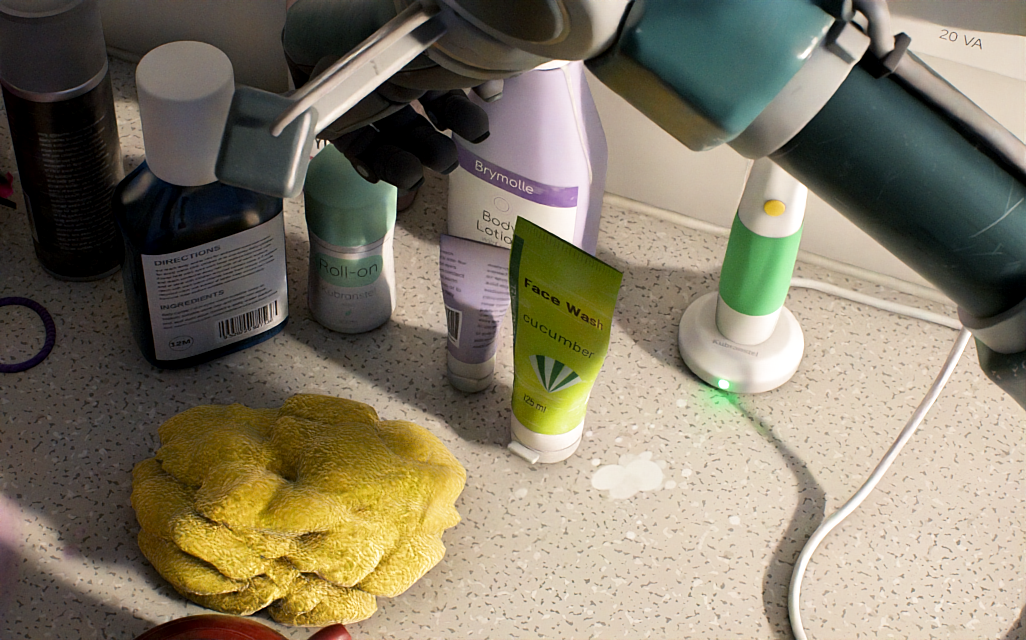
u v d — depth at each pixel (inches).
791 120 17.54
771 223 27.65
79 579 26.57
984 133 17.73
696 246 32.46
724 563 27.50
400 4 20.29
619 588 27.05
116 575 26.66
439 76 21.04
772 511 28.27
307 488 26.42
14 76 27.44
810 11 17.04
